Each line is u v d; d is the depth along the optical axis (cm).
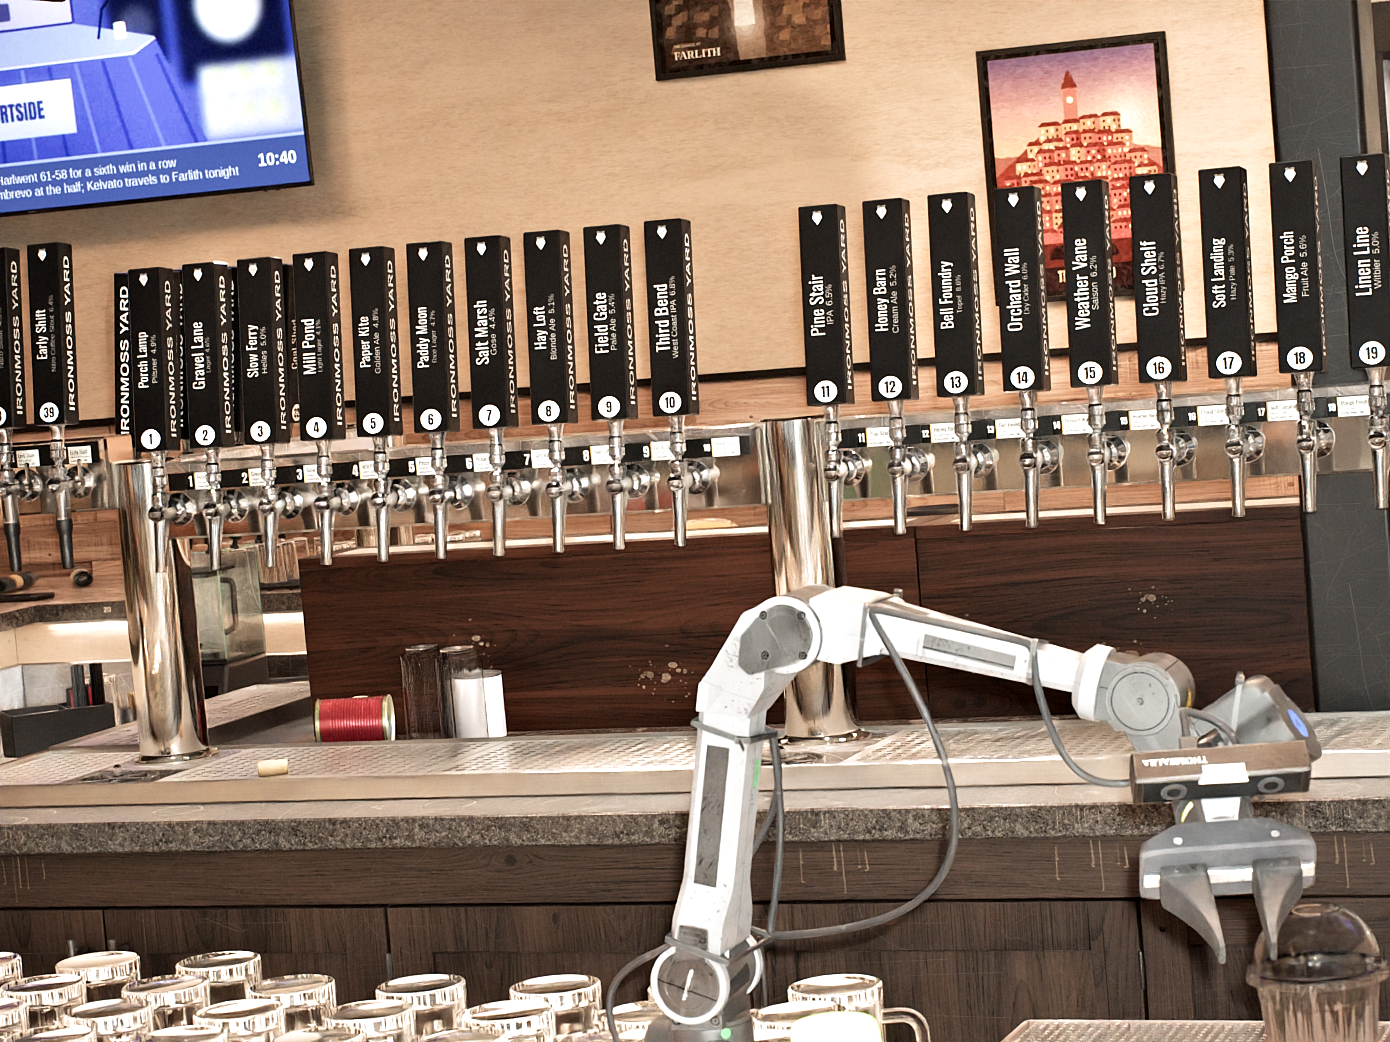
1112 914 420.9
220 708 572.3
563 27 928.4
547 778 460.8
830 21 897.4
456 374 481.3
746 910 254.4
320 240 963.5
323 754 502.4
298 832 460.3
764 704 250.0
